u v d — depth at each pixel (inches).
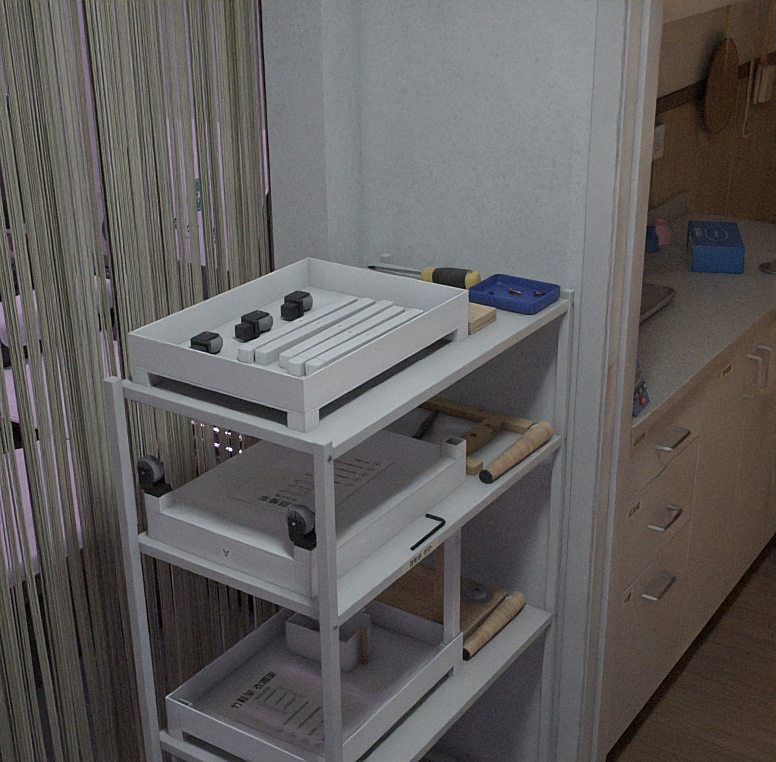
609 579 87.59
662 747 106.70
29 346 71.58
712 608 117.95
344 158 82.96
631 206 76.75
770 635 121.71
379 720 73.14
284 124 82.11
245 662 80.21
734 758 105.41
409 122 81.46
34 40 67.53
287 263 86.18
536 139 76.85
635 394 88.65
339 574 65.68
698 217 135.79
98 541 79.99
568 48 73.63
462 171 80.55
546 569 88.16
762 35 148.58
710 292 113.26
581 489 83.64
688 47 129.73
